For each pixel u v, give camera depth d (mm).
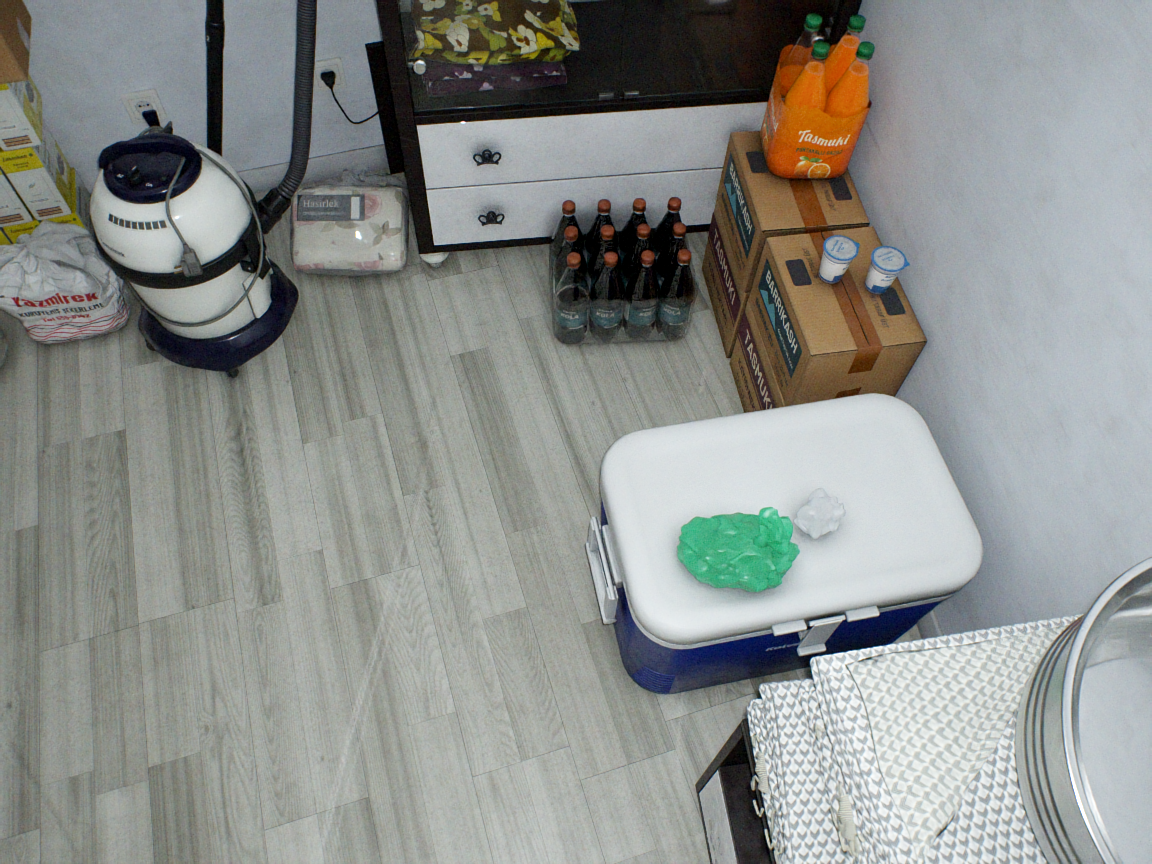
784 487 1542
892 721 865
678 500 1524
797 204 1878
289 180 1987
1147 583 762
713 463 1564
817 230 1855
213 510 1958
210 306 1948
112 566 1884
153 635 1807
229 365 2061
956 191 1565
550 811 1648
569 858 1607
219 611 1837
